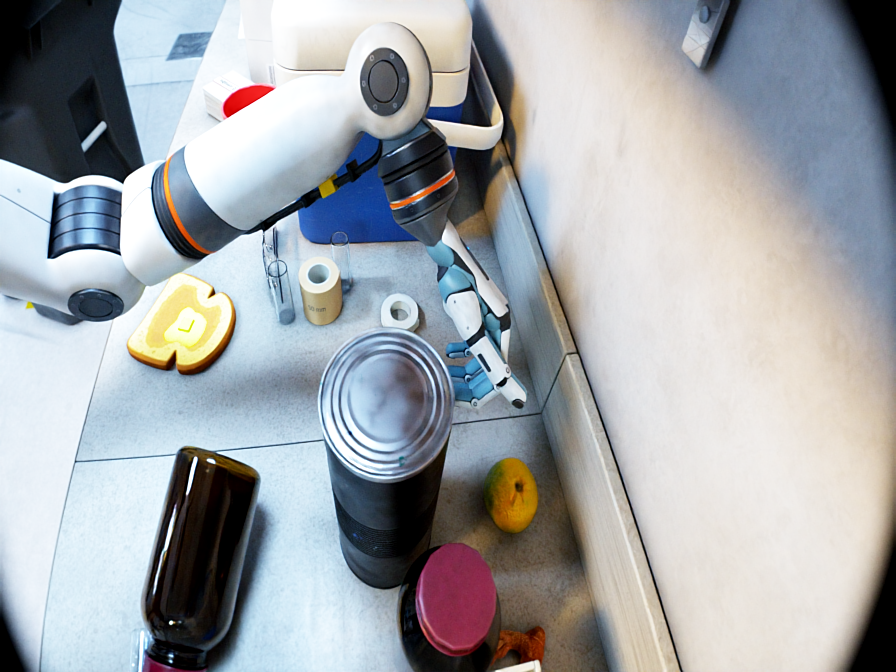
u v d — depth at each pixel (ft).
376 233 2.207
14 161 3.726
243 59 3.129
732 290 0.908
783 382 0.786
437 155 1.104
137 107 7.948
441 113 1.851
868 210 0.594
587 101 1.461
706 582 1.002
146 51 9.172
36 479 4.176
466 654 0.918
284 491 1.538
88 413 1.582
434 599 0.930
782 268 0.778
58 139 4.023
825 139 0.664
